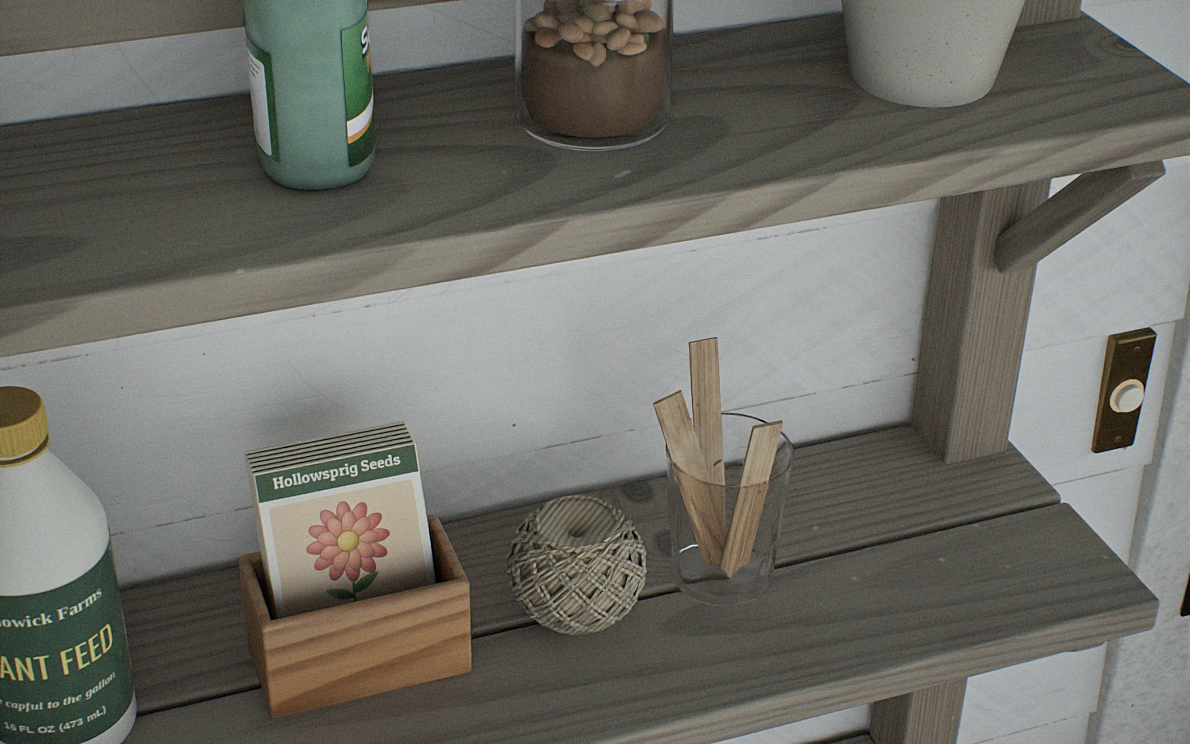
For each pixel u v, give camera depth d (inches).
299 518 36.48
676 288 41.35
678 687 37.67
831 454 44.46
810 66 36.38
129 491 38.89
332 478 36.58
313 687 36.63
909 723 48.85
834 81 35.82
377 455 36.82
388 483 36.97
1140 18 42.01
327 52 30.26
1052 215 38.71
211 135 33.40
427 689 37.48
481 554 41.08
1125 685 53.95
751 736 50.09
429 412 40.59
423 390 40.27
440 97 34.89
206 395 38.47
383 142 33.29
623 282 40.78
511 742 36.29
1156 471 49.62
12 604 32.89
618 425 42.57
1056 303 45.53
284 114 30.77
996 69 35.10
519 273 39.42
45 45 32.31
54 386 37.17
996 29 34.05
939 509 42.74
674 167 32.70
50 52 33.46
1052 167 34.23
